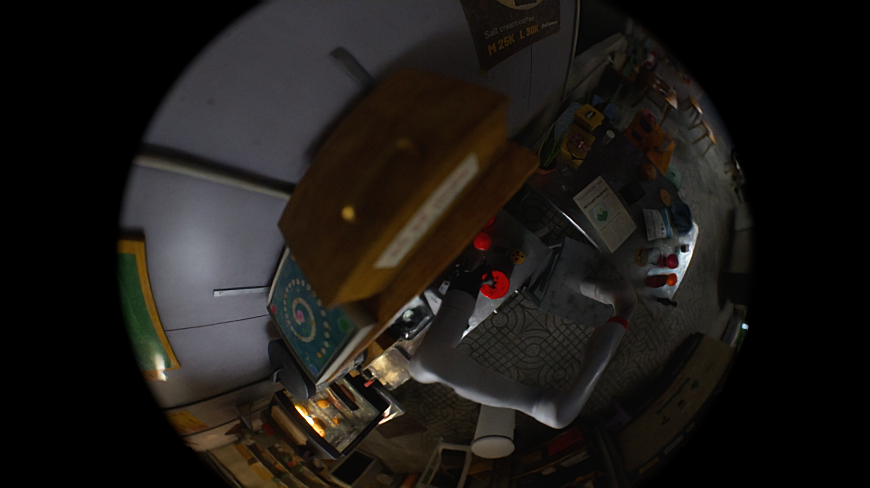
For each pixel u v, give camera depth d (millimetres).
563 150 618
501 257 674
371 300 307
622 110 984
